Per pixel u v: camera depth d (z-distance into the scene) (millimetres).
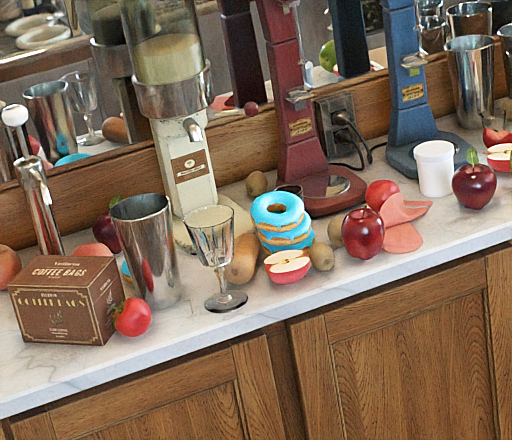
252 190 2239
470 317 2058
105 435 1871
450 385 2099
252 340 1898
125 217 1921
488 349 2095
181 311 1906
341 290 1910
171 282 1908
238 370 1909
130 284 2023
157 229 1852
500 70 2472
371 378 2027
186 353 1848
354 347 1989
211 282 1979
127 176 2249
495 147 2177
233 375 1910
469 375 2107
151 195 1917
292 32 2120
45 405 1827
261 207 1963
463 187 2019
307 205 2126
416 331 2025
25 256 2199
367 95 2377
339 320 1947
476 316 2062
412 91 2257
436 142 2138
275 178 2326
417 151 2116
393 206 2042
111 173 2234
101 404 1838
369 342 1997
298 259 1919
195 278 2002
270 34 2107
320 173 2246
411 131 2291
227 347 1887
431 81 2420
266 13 2088
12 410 1769
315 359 1958
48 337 1878
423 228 2023
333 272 1937
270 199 1989
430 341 2045
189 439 1934
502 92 2495
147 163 2254
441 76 2424
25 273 1879
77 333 1852
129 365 1815
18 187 2180
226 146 2302
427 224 2034
